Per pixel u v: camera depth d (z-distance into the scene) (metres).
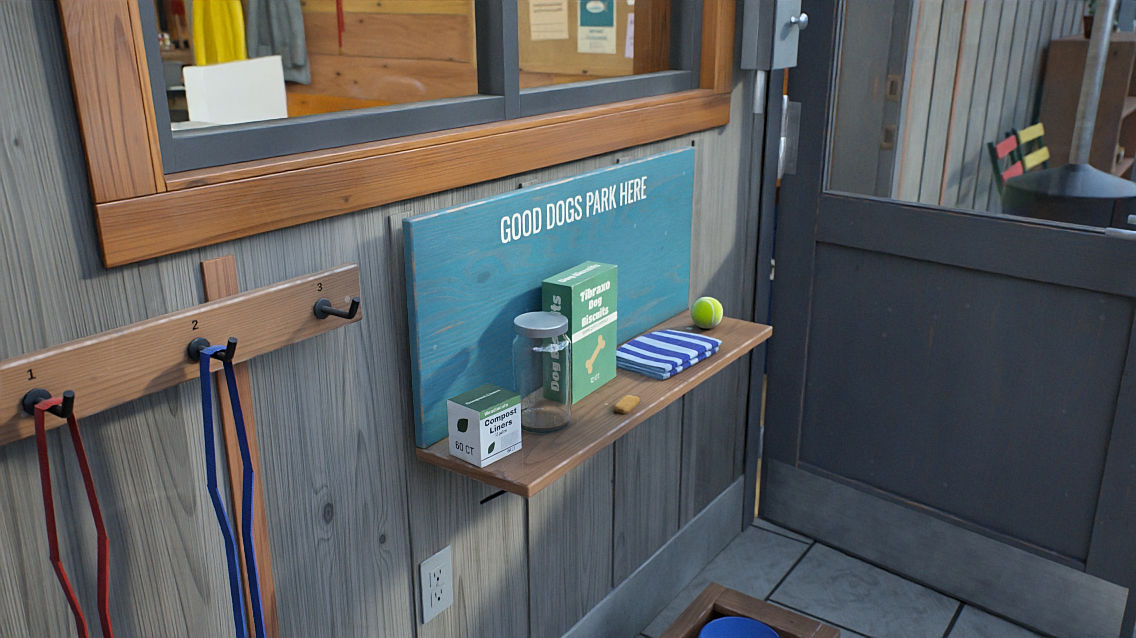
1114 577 2.139
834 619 2.349
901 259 2.312
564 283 1.557
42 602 1.050
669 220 1.954
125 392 1.029
